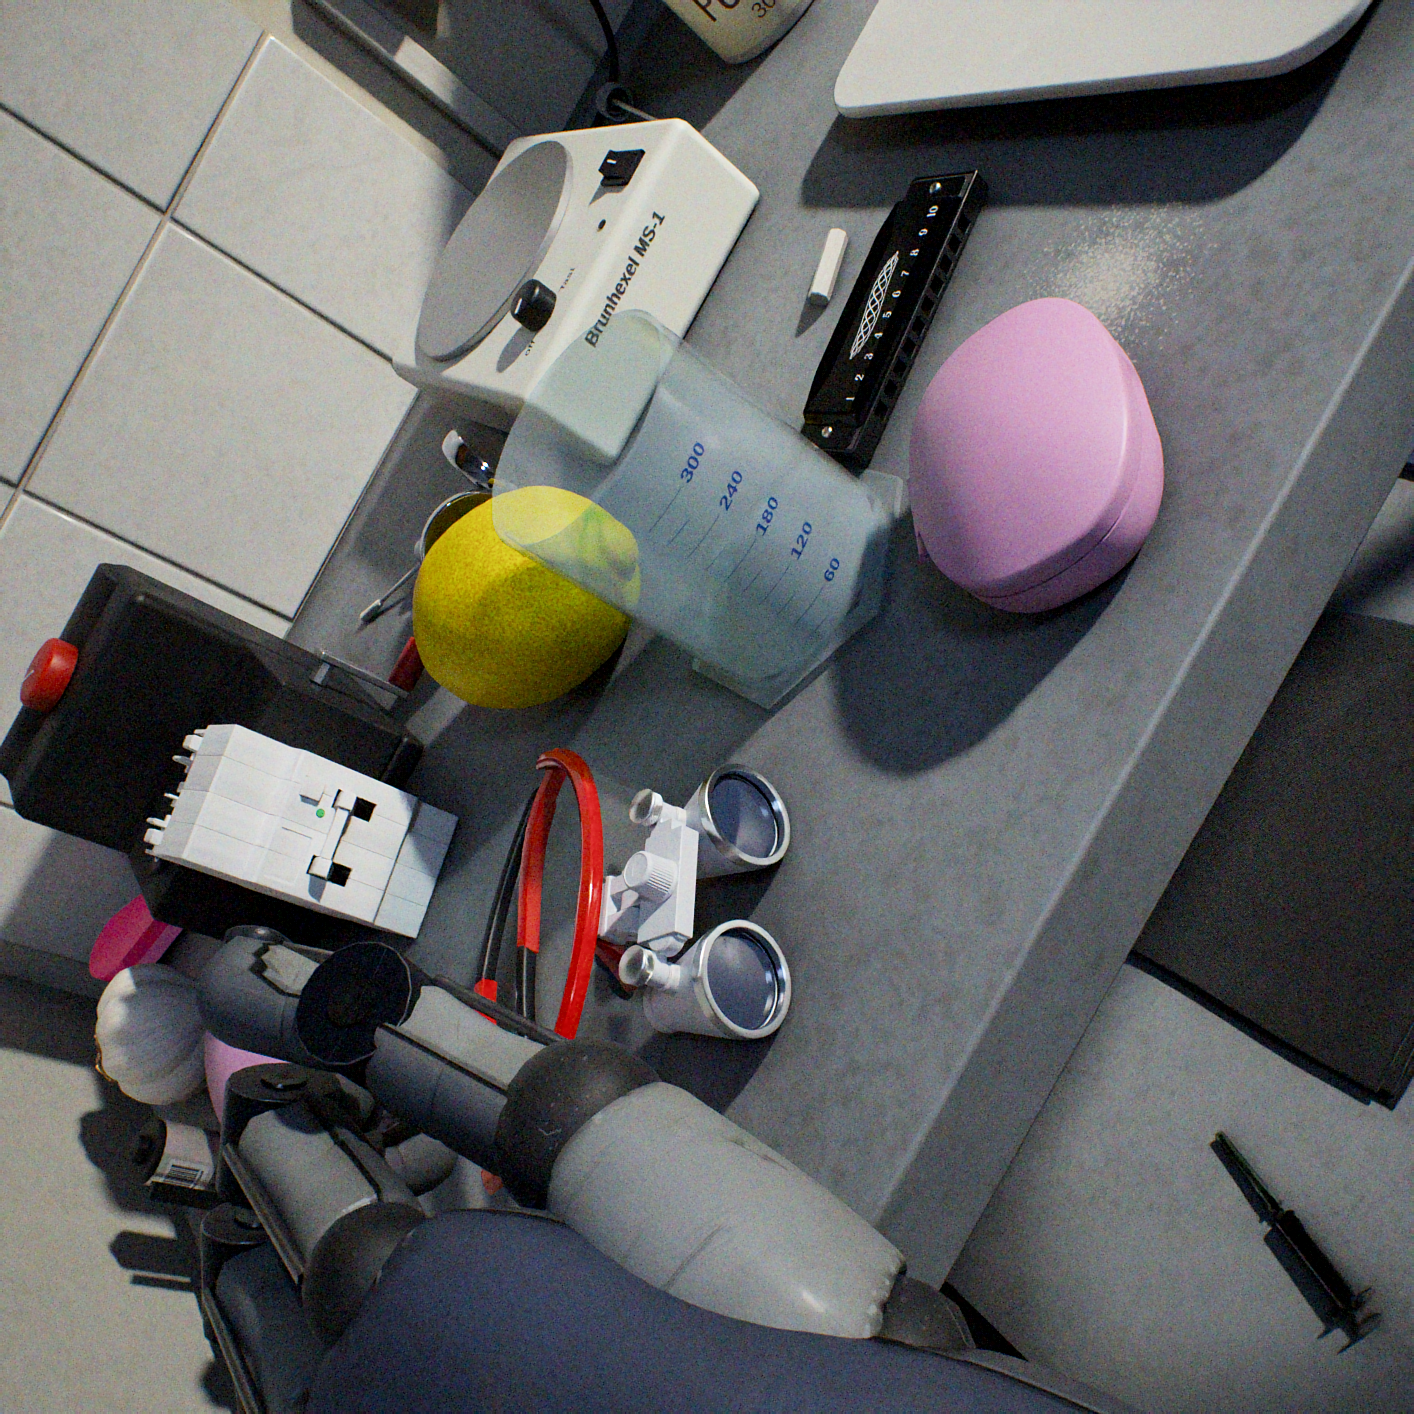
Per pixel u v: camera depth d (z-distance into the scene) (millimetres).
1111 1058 904
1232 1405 765
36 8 601
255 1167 175
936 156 466
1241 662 320
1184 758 320
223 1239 187
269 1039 177
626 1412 124
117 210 640
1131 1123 875
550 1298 134
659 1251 136
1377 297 311
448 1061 164
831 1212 141
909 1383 123
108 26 616
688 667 455
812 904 368
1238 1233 800
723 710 431
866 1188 318
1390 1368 717
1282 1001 828
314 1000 174
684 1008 352
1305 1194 781
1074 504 314
